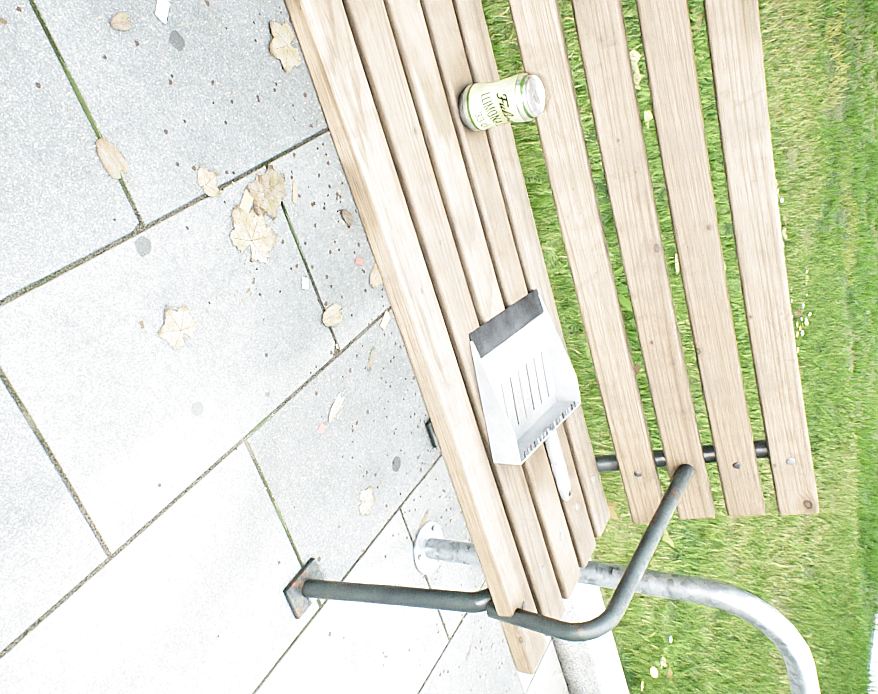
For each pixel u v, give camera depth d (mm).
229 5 1486
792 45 4687
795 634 1569
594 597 2488
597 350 1520
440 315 1209
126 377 1304
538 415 1459
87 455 1251
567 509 1565
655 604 2940
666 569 3039
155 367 1347
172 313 1370
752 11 1213
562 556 1539
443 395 1214
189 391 1401
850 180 6312
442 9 1218
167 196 1369
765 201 1332
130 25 1320
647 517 1675
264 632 1543
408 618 1912
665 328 1471
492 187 1336
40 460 1194
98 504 1266
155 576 1349
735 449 1557
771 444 1536
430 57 1191
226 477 1467
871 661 6559
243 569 1500
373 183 1081
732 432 1541
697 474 1601
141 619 1330
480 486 1300
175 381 1378
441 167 1214
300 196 1623
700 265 1403
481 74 1308
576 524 1591
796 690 1613
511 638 1415
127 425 1305
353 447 1751
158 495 1352
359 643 1768
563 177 1381
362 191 1081
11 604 1165
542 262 1482
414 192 1157
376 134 1087
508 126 1379
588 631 1314
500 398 1346
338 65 1026
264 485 1543
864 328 6741
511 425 1377
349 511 1740
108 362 1279
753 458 1559
